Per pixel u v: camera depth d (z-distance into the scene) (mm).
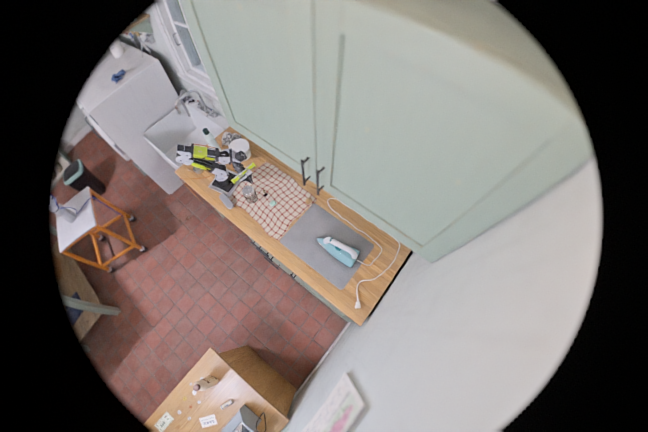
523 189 436
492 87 344
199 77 1760
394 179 692
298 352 2047
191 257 2370
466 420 242
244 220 1567
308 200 1584
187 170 1721
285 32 527
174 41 1551
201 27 698
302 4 434
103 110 1556
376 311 1319
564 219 315
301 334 2109
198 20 676
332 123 668
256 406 1265
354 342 1274
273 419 1240
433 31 337
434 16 352
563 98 289
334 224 1562
